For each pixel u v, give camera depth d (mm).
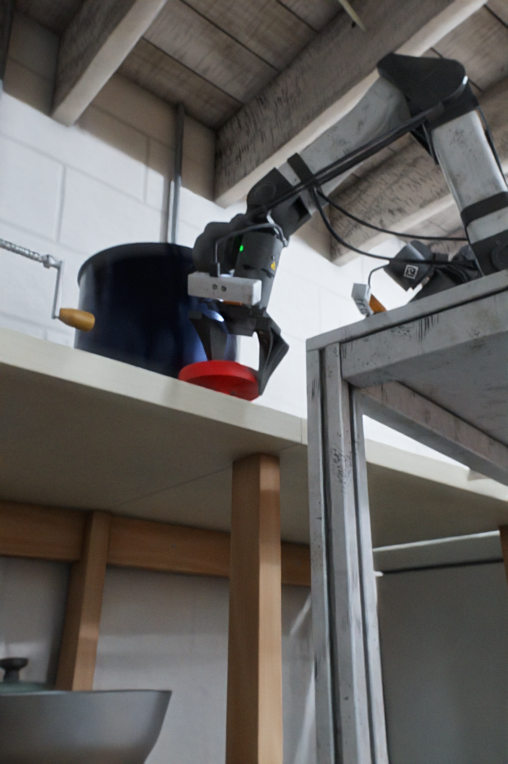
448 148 868
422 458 1095
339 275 2160
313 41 1693
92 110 1708
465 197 834
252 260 928
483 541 1490
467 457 882
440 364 622
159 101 1869
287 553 1619
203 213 1850
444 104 878
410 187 1964
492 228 795
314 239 2132
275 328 893
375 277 2284
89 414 832
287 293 1974
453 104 878
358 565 607
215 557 1486
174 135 1867
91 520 1307
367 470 1050
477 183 834
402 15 1454
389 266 1098
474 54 1749
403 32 1437
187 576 1484
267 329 873
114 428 879
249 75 1799
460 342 585
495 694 1395
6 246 760
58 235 1534
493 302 577
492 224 797
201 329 928
